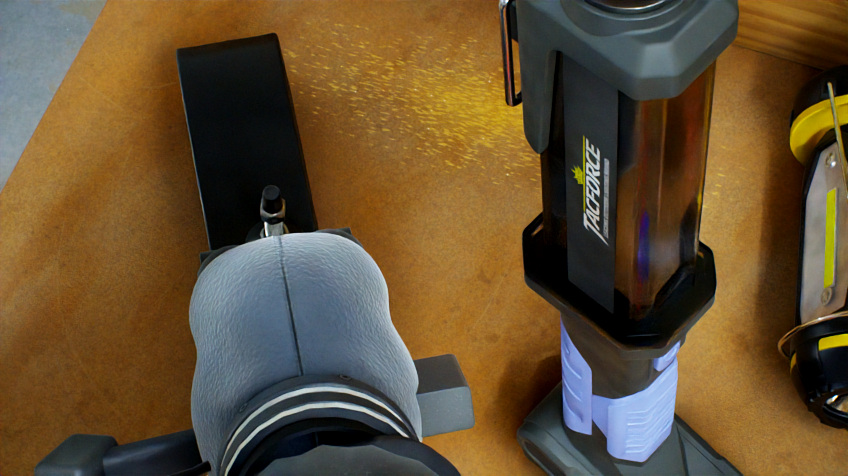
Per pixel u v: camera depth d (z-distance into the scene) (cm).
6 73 198.8
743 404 80.5
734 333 82.1
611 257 59.5
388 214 86.0
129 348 83.9
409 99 88.8
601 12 48.3
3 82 198.3
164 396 82.7
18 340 84.4
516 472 79.9
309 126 88.5
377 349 57.7
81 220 87.1
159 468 59.1
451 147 87.4
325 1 91.8
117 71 90.8
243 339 56.7
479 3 91.1
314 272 57.3
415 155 87.4
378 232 85.7
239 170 82.5
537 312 83.2
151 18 92.1
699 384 81.1
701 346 81.9
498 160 86.9
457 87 88.8
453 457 80.4
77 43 199.9
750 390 80.8
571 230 60.3
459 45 90.0
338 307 57.0
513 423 80.9
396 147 87.7
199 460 59.2
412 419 57.8
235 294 57.4
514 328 83.0
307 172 87.4
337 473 46.2
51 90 197.3
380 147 87.7
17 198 87.9
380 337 58.3
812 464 79.0
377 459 46.9
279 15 91.6
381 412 53.5
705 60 49.6
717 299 82.9
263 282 57.0
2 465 81.7
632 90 49.5
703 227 84.6
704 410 80.5
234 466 53.2
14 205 87.7
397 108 88.6
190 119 83.2
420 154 87.4
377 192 86.6
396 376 57.7
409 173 87.0
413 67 89.6
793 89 87.6
